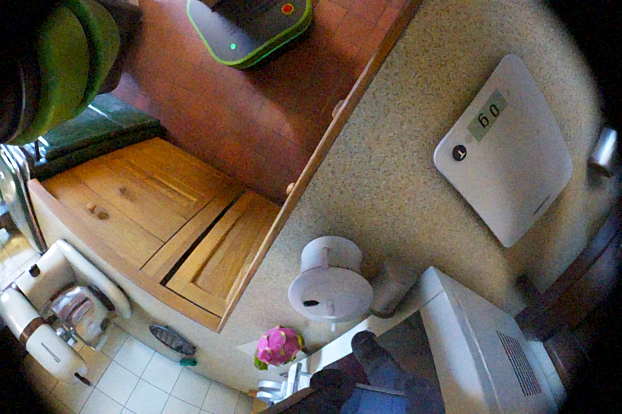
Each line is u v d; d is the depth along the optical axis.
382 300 0.252
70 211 0.449
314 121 1.038
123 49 0.125
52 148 0.443
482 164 0.182
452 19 0.131
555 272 0.250
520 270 0.260
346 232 0.270
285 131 1.083
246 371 0.596
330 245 0.254
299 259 0.303
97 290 0.430
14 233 0.540
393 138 0.205
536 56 0.117
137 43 0.869
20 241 0.552
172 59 0.927
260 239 0.866
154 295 0.442
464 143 0.177
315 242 0.269
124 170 0.721
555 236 0.216
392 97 0.185
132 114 0.902
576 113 0.126
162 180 0.819
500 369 0.139
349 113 0.201
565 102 0.127
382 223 0.256
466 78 0.158
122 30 0.107
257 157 1.175
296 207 0.262
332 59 0.872
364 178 0.232
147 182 0.762
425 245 0.263
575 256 0.223
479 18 0.121
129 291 0.468
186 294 0.522
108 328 0.410
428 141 0.200
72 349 0.290
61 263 0.397
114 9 0.085
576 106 0.121
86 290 0.394
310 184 0.245
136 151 0.854
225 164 1.220
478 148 0.176
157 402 0.560
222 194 0.967
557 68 0.112
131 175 0.726
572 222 0.196
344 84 0.926
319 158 0.228
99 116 0.724
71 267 0.429
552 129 0.138
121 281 0.451
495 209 0.203
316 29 0.805
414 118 0.191
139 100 1.063
